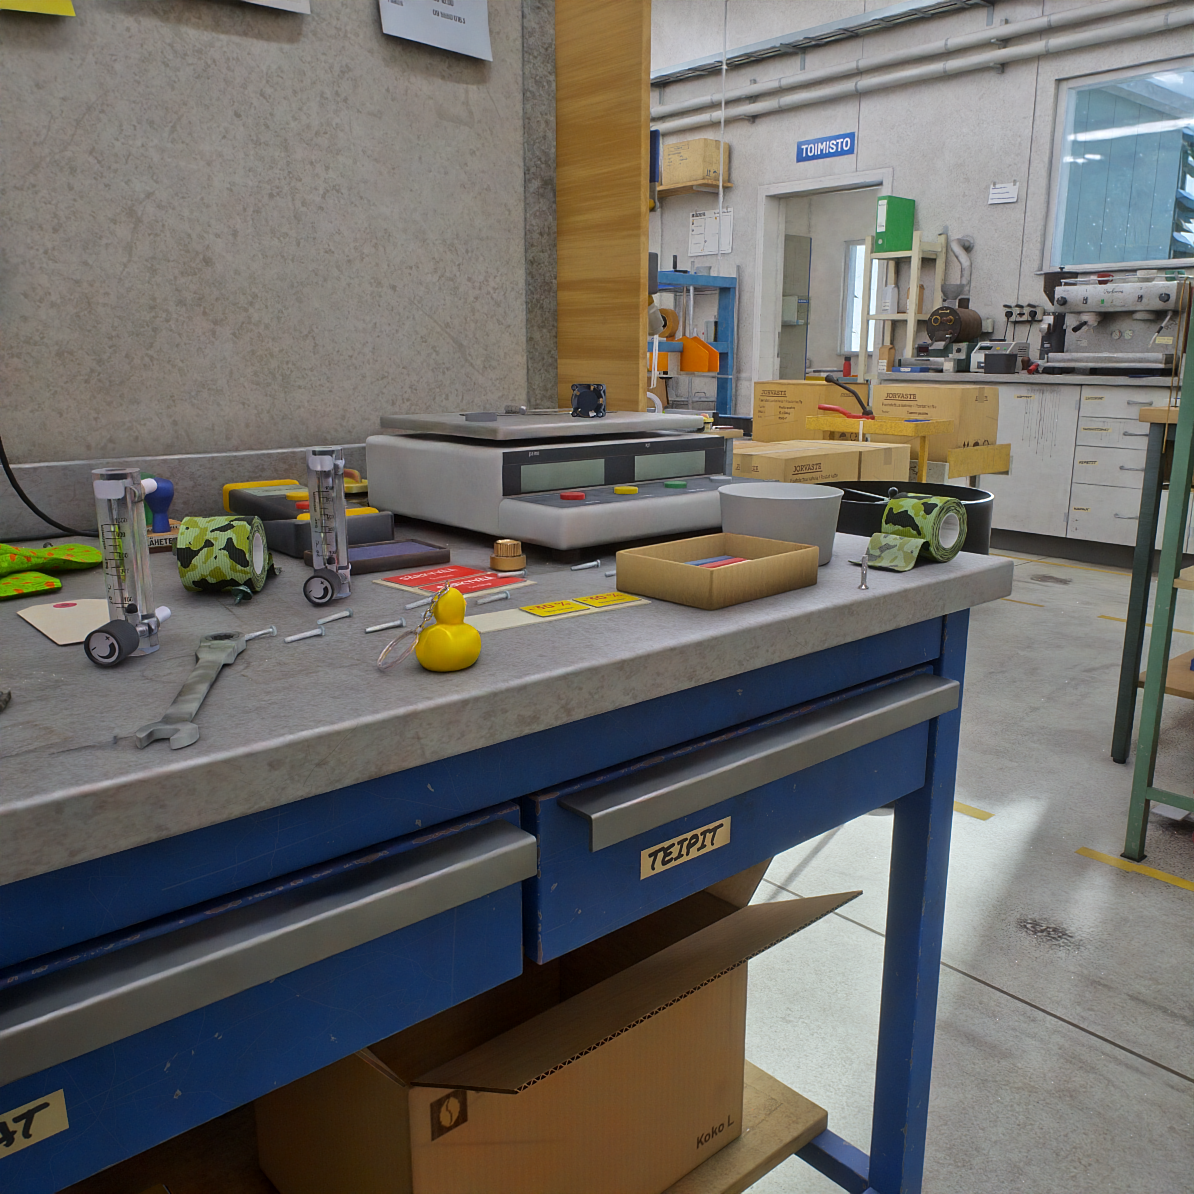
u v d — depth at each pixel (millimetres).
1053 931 1946
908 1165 1061
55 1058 449
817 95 6687
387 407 1289
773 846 823
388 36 1208
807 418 4067
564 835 672
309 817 547
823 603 770
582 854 686
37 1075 480
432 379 1323
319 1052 578
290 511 954
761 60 7085
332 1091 913
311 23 1148
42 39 987
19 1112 477
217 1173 1075
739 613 739
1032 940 1919
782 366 7857
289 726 514
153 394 1107
